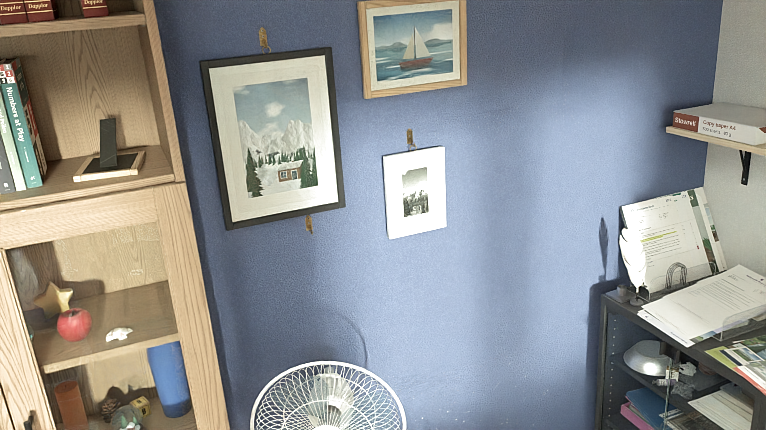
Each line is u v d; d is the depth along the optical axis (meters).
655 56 2.059
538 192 2.039
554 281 2.174
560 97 1.966
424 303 1.996
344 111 1.715
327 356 1.918
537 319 2.194
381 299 1.932
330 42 1.647
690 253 2.234
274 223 1.732
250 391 1.853
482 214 1.982
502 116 1.907
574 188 2.090
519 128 1.942
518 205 2.024
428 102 1.802
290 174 1.689
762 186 2.096
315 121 1.671
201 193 1.634
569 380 2.340
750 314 1.917
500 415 2.260
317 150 1.697
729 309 1.957
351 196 1.796
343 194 1.754
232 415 1.854
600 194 2.139
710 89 2.190
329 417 1.597
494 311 2.112
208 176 1.628
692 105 2.180
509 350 2.187
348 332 1.921
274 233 1.740
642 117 2.112
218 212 1.665
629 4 1.963
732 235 2.239
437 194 1.878
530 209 2.047
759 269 2.166
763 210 2.110
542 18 1.862
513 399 2.261
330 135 1.699
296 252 1.781
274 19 1.578
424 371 2.074
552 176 2.042
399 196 1.831
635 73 2.048
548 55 1.906
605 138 2.079
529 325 2.188
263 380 1.859
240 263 1.728
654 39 2.038
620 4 1.950
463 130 1.870
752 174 2.121
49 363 1.310
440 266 1.979
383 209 1.846
